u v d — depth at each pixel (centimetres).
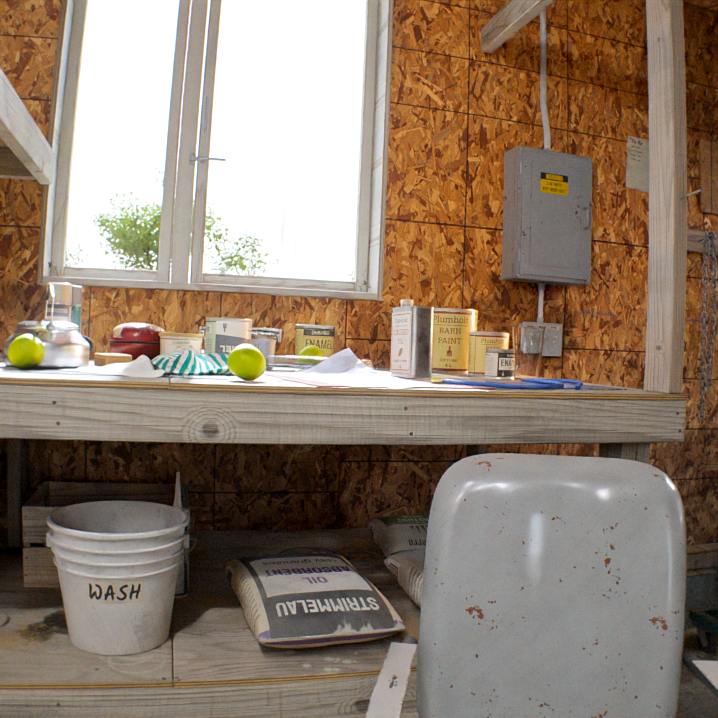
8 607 144.9
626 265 259.7
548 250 238.0
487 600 112.9
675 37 142.3
